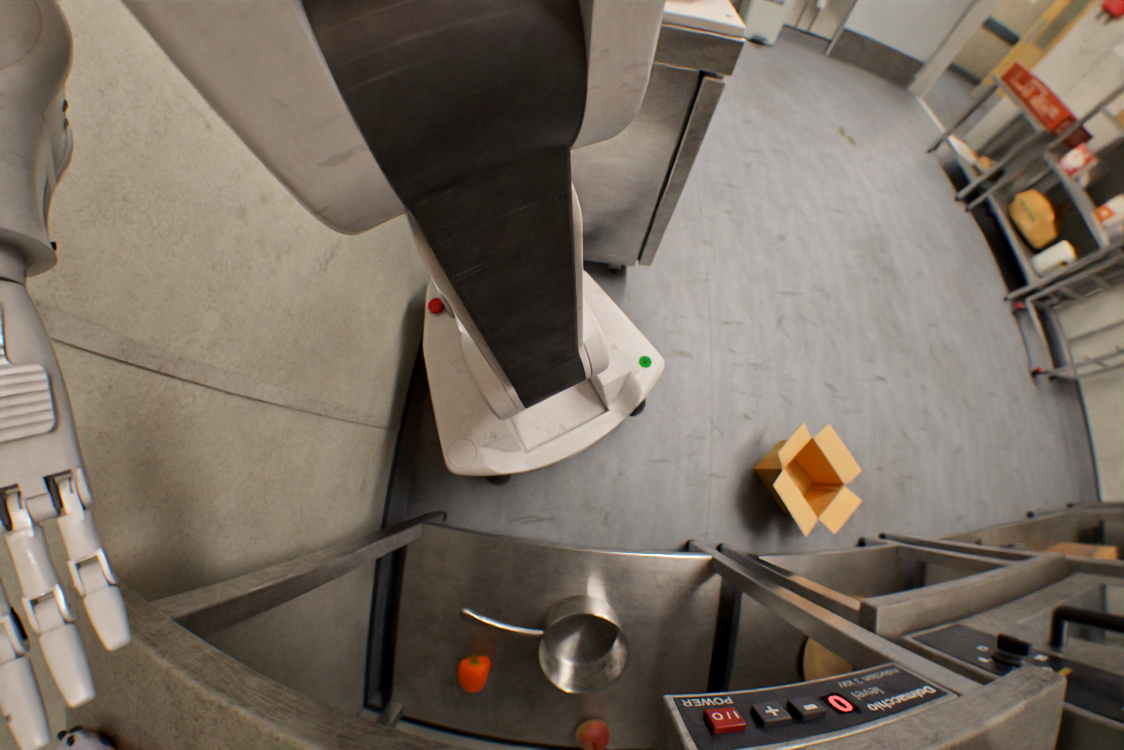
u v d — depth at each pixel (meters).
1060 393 1.048
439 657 0.646
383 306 0.759
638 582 0.719
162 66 0.177
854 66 2.113
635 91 0.149
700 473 0.993
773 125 1.607
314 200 0.121
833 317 1.181
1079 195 0.756
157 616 0.132
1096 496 0.738
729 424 1.043
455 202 0.178
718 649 0.805
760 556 0.751
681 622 0.682
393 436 0.868
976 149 1.494
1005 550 0.460
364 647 0.677
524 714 0.601
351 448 0.674
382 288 0.743
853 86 1.937
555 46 0.114
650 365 0.712
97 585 0.057
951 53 1.582
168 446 0.268
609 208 0.844
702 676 0.630
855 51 1.970
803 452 0.935
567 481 0.987
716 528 0.935
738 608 0.710
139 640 0.105
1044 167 1.054
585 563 0.735
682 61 0.449
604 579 0.722
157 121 0.196
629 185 0.755
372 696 0.674
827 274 1.251
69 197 0.136
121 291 0.204
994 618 0.245
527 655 0.656
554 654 0.654
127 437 0.217
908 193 1.492
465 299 0.256
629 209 0.837
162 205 0.231
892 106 1.895
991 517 0.876
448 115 0.121
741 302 1.194
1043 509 0.821
